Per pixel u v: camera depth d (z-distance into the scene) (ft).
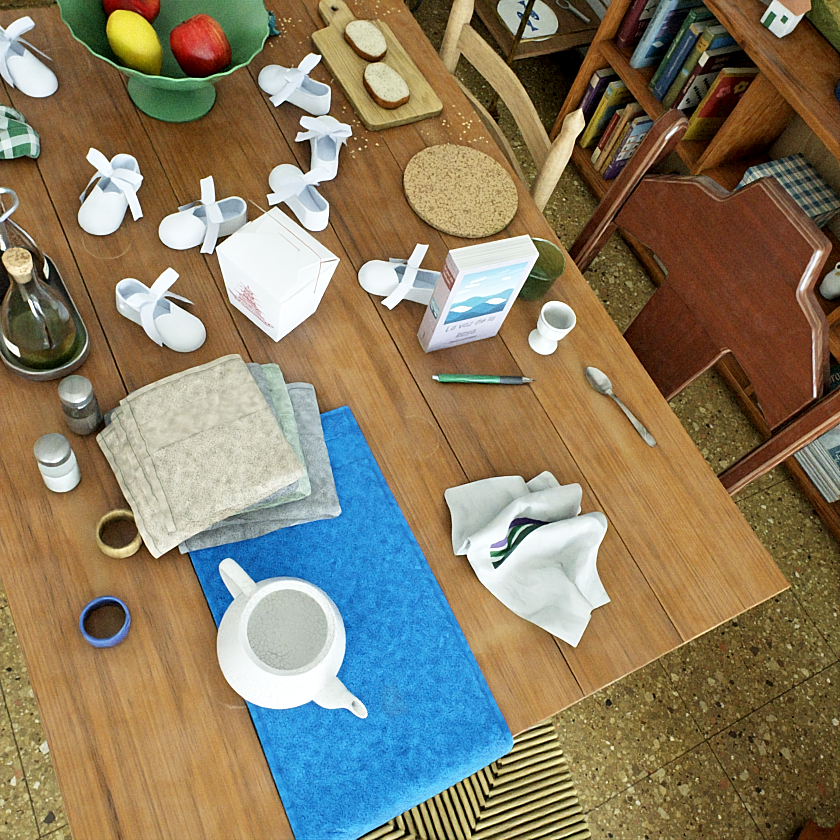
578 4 7.894
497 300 3.415
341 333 3.533
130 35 3.485
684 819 5.288
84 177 3.634
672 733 5.536
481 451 3.400
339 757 2.709
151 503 2.832
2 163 3.575
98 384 3.176
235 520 2.944
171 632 2.797
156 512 2.819
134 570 2.869
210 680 2.751
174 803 2.561
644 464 3.544
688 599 3.278
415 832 3.573
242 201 3.617
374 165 4.051
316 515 3.031
